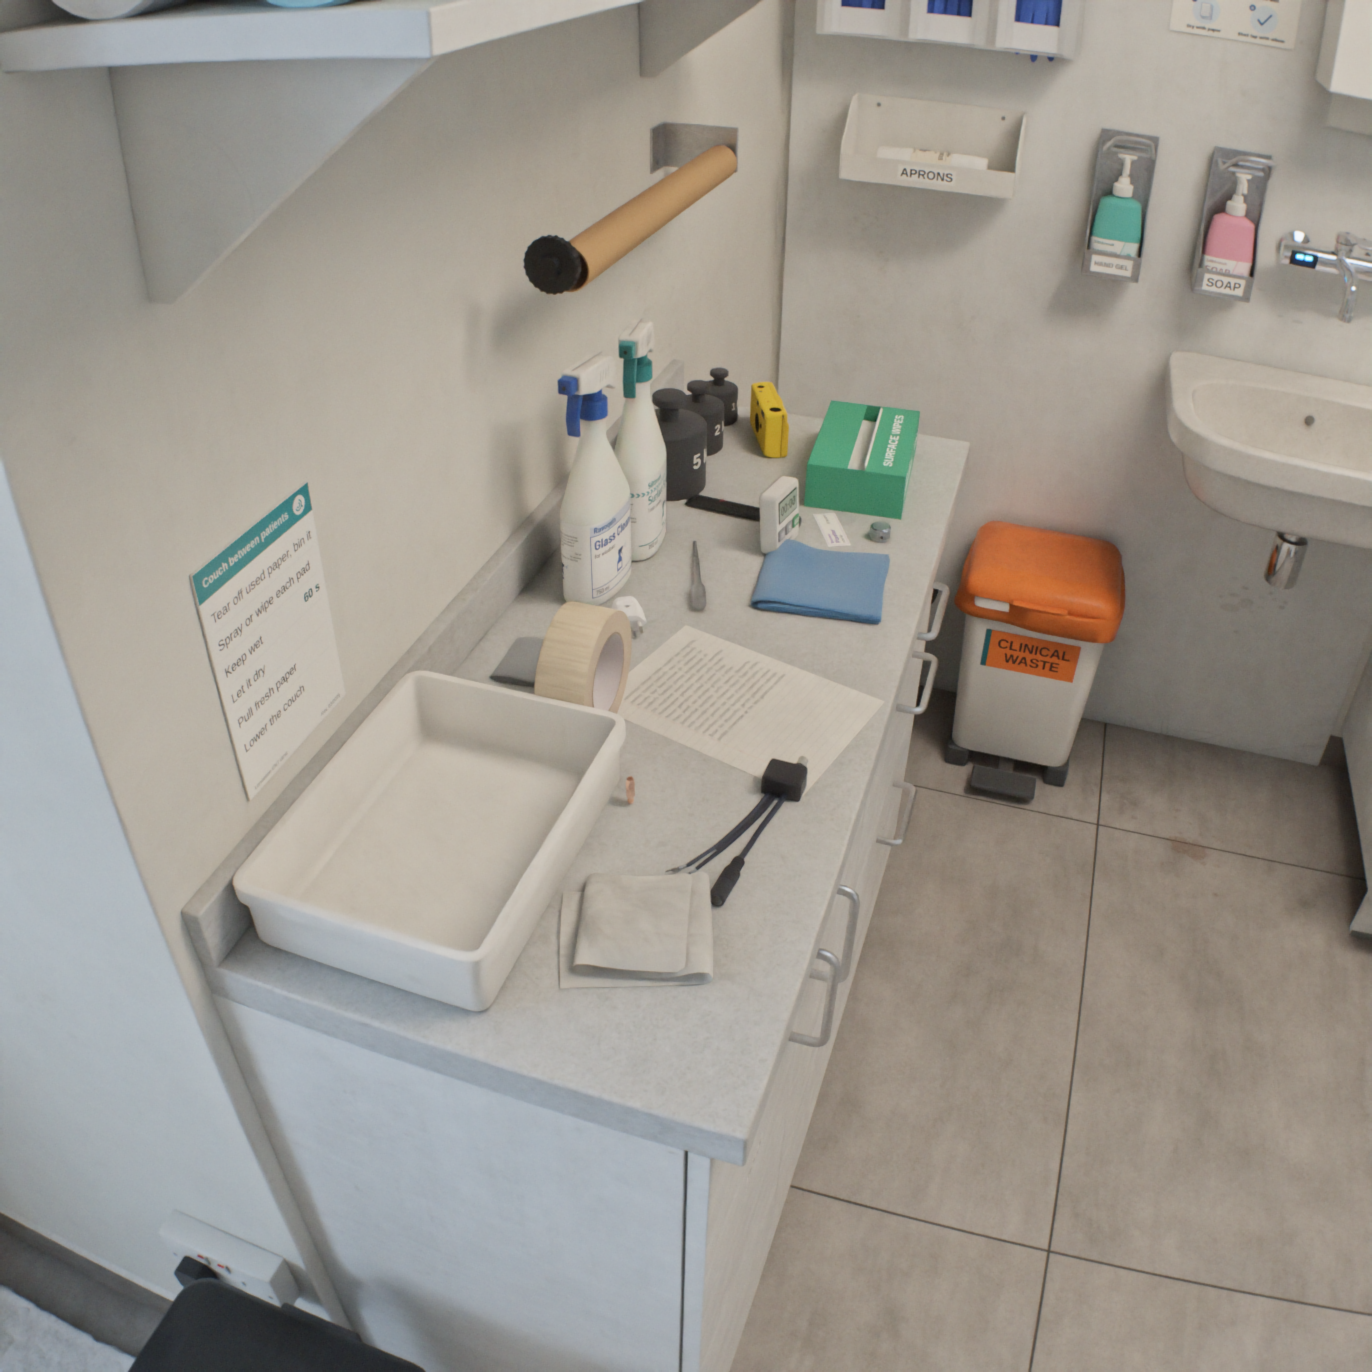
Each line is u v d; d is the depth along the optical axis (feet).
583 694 3.489
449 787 3.523
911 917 6.875
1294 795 7.702
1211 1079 5.887
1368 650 7.391
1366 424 6.224
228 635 2.845
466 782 3.542
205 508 2.680
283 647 3.087
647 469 4.395
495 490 4.172
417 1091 2.951
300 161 2.061
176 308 2.435
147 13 1.794
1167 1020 6.217
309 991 2.909
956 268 6.955
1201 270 6.212
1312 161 5.903
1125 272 6.367
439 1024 2.840
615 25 4.290
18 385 2.061
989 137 6.451
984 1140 5.651
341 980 2.942
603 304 4.779
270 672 3.050
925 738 8.211
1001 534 7.484
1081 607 6.946
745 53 5.910
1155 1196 5.346
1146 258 6.534
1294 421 6.376
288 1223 3.648
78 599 2.335
